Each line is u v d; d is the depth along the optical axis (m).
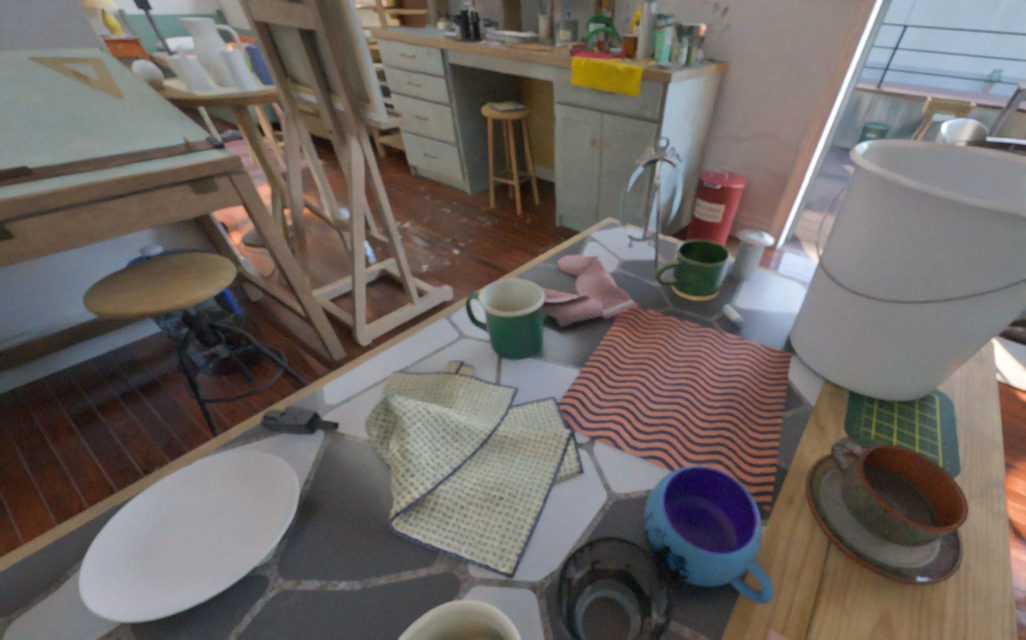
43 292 1.439
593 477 0.443
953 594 0.372
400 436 0.420
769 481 0.448
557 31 2.324
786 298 0.731
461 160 2.846
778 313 0.694
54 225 0.921
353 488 0.421
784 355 0.610
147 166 1.019
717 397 0.539
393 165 3.415
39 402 1.424
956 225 0.383
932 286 0.424
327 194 1.729
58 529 0.378
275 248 1.294
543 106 2.933
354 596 0.347
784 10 1.944
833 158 4.189
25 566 0.353
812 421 0.519
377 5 2.654
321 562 0.366
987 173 0.518
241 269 1.792
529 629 0.335
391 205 2.807
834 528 0.400
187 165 1.036
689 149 2.287
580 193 2.397
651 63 1.879
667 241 0.880
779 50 2.038
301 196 1.660
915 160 0.539
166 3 4.364
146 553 0.358
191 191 1.080
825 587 0.371
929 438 0.503
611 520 0.408
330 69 1.234
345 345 1.718
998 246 0.377
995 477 0.469
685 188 2.489
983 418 0.537
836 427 0.514
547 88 2.834
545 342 0.609
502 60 2.227
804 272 2.372
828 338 0.542
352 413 0.493
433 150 2.930
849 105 4.337
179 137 1.111
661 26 1.916
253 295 1.906
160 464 1.269
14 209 0.857
